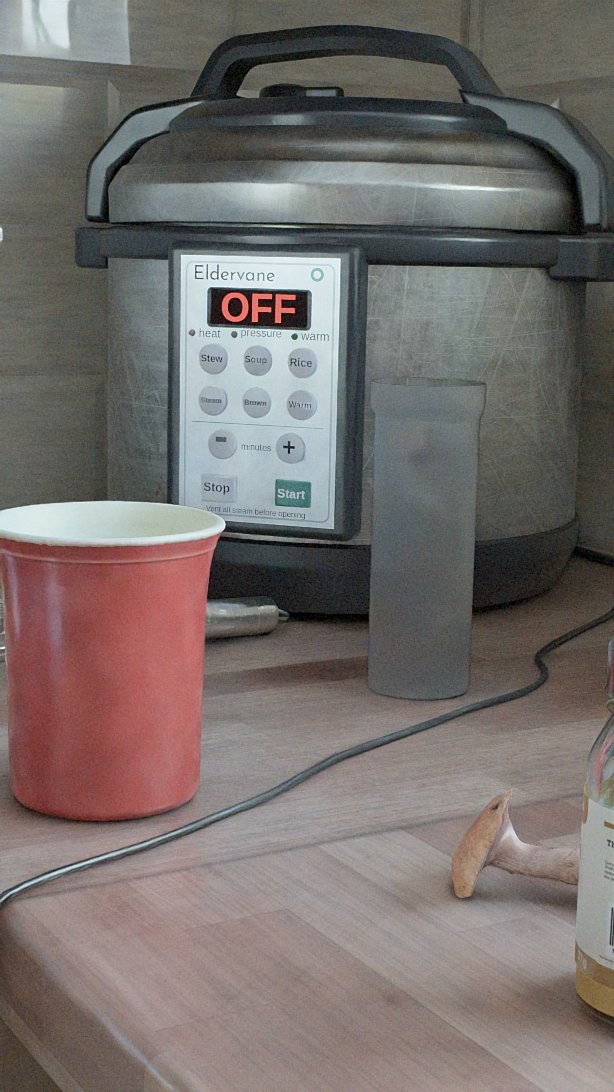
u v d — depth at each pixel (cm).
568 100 116.2
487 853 53.0
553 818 61.9
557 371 96.2
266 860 57.0
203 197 90.6
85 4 110.2
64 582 58.1
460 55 97.4
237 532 91.9
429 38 97.8
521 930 51.5
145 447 96.2
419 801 63.5
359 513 90.7
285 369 89.2
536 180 92.6
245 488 91.0
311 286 87.9
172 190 91.9
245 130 91.7
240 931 51.0
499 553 94.2
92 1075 46.2
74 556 57.6
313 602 92.7
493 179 90.4
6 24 107.7
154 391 94.9
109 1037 44.9
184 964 48.5
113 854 56.2
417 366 90.2
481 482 92.9
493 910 53.1
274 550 91.7
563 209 94.5
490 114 94.8
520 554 95.3
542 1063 43.0
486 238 89.8
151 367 94.9
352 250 87.1
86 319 113.9
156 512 65.5
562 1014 45.8
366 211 88.3
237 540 92.5
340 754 68.2
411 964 48.9
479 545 93.2
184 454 91.9
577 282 97.5
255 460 90.6
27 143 109.7
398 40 98.3
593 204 94.5
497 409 92.7
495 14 122.6
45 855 57.0
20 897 53.2
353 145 89.3
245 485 91.0
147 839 57.7
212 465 91.4
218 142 91.7
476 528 93.3
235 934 50.7
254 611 88.9
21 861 56.3
